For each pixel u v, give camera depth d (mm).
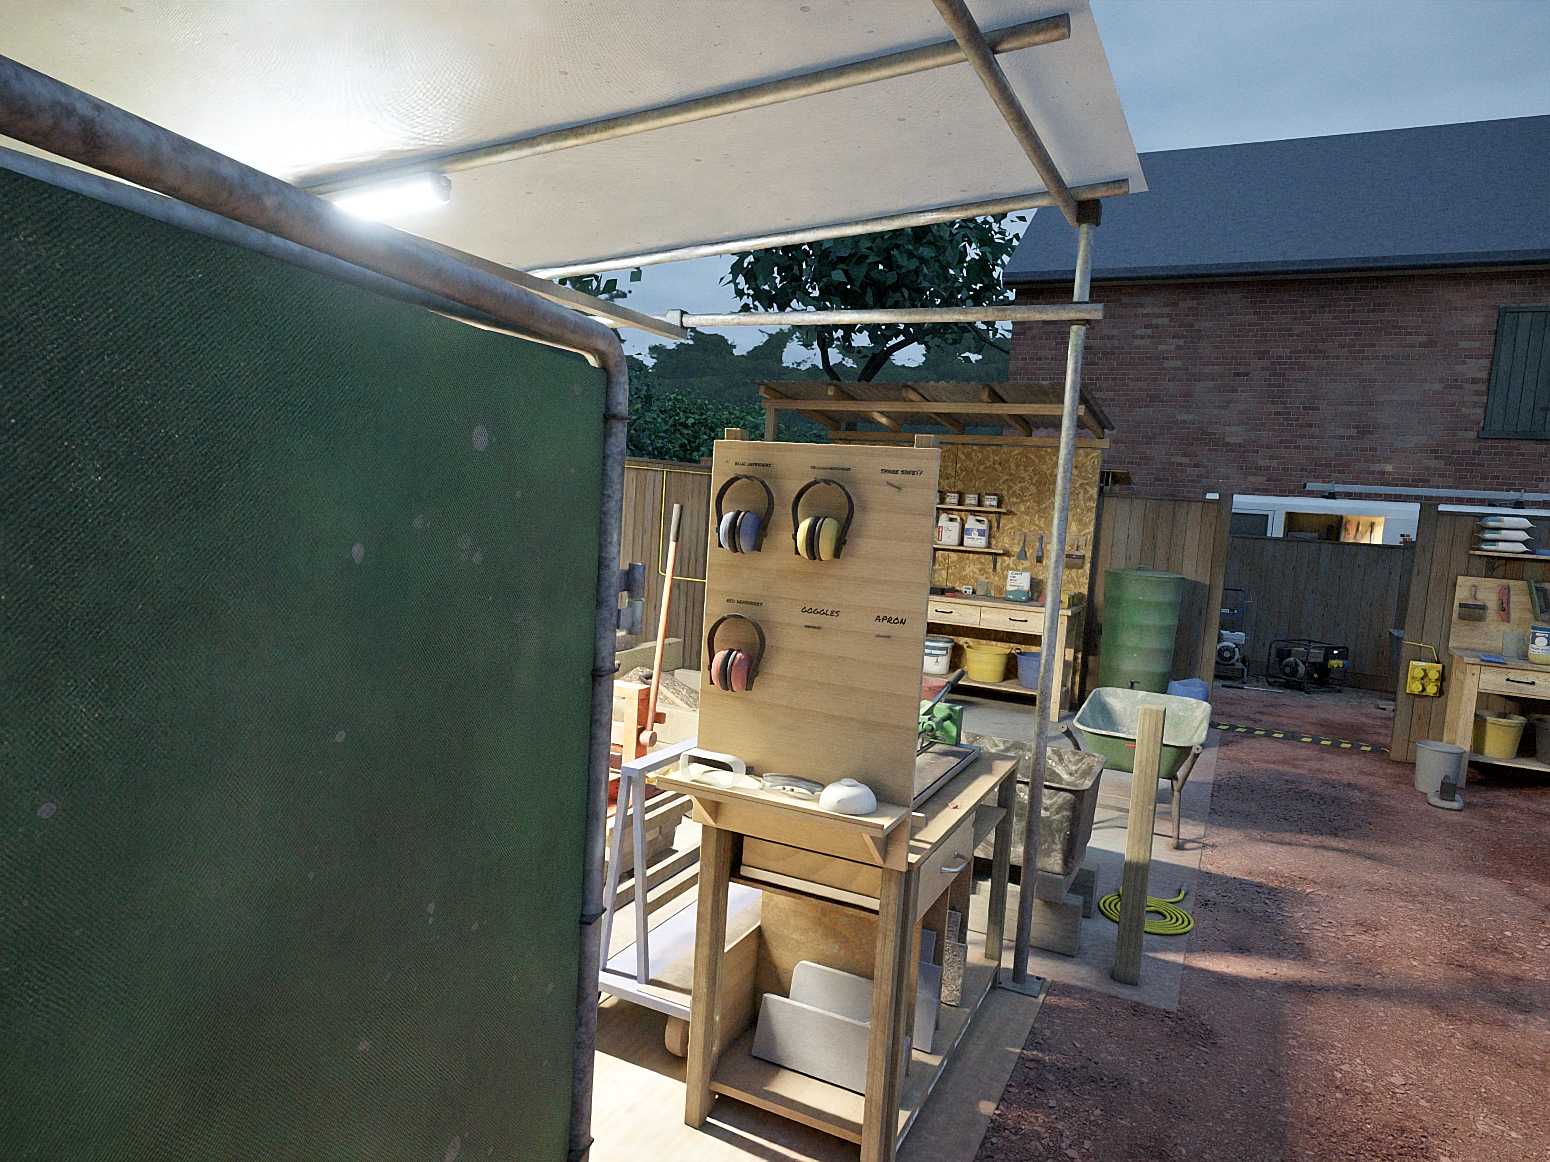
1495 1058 3145
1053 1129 2629
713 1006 2533
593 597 1061
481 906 883
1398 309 13077
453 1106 867
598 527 1058
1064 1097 2769
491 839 890
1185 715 5489
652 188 3139
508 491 867
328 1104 698
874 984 2286
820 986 2700
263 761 607
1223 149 16932
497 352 830
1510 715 6609
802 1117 2455
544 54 2246
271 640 604
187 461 533
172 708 538
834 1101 2513
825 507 2255
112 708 502
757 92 2382
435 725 786
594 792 1098
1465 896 4530
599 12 2066
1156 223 15179
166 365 515
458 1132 879
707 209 3348
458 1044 865
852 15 2091
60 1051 491
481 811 869
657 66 2306
